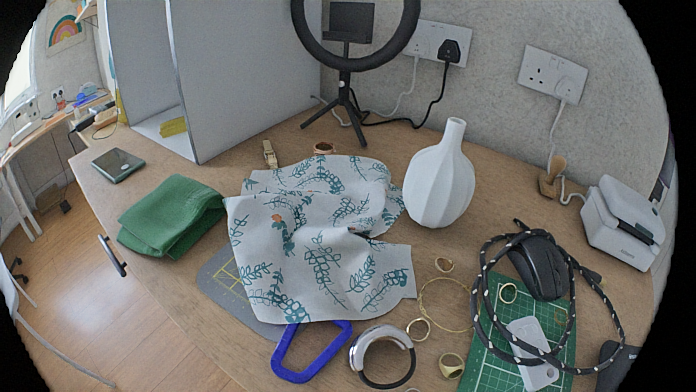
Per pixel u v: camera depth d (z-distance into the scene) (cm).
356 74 63.1
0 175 76.4
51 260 112.0
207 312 22.1
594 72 32.1
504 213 35.2
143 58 52.9
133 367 79.6
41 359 55.6
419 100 58.2
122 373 75.6
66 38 125.8
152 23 50.2
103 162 41.3
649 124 26.2
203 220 30.8
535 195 39.3
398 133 55.1
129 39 47.0
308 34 45.3
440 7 44.0
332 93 69.9
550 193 38.0
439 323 22.2
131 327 94.7
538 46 37.3
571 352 17.0
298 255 27.6
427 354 19.8
